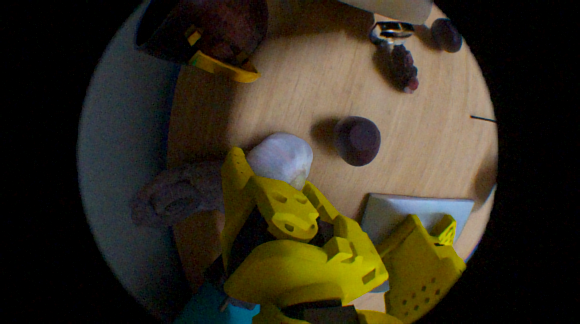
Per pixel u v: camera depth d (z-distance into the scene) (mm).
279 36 125
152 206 97
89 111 70
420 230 82
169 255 286
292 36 122
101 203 106
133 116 146
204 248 226
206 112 164
